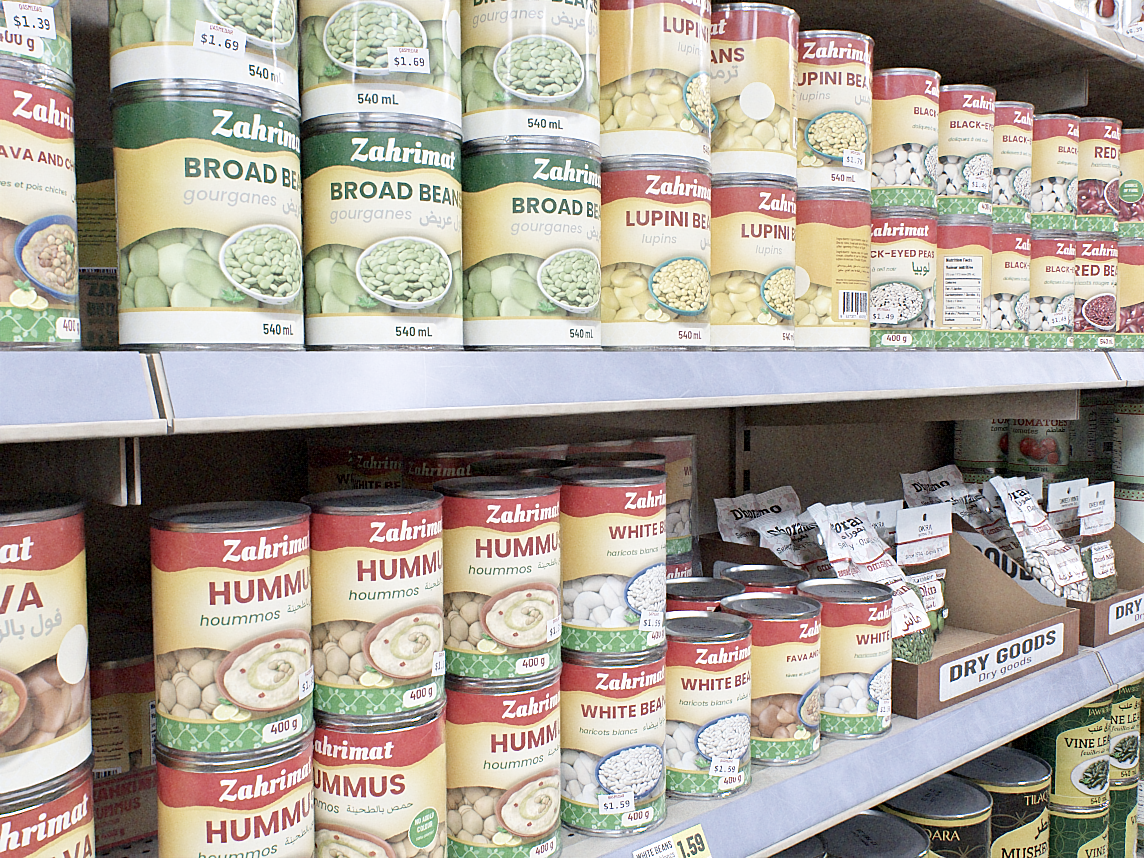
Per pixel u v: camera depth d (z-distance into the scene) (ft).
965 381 2.853
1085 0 3.409
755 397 2.249
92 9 2.837
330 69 1.822
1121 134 3.770
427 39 1.841
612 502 2.165
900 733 2.804
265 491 3.217
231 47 1.608
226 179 1.615
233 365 1.567
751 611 2.638
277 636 1.671
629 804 2.212
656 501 2.212
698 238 2.253
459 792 2.049
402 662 1.823
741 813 2.372
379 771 1.819
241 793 1.653
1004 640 3.214
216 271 1.618
